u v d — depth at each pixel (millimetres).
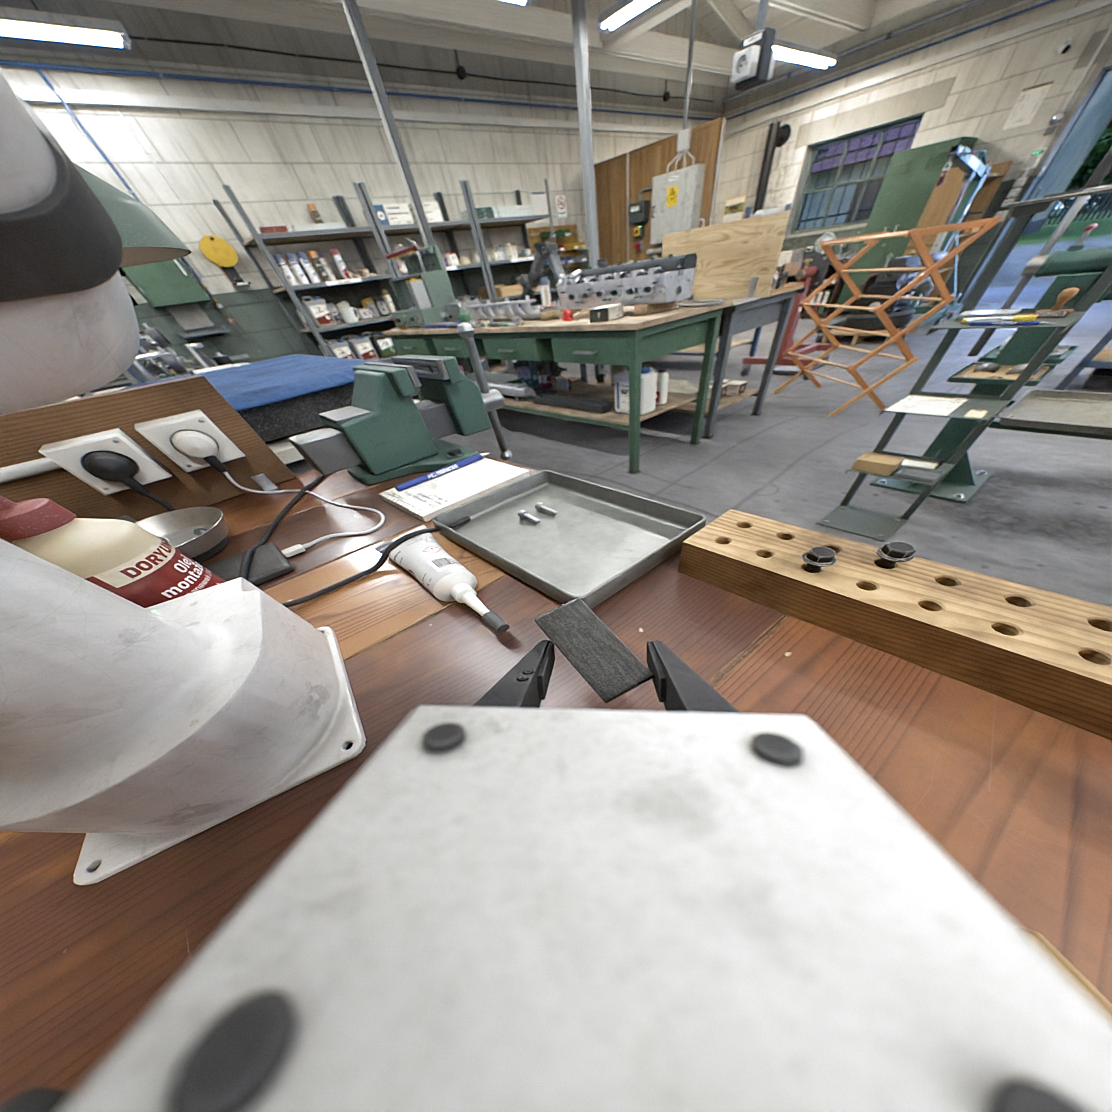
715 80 4761
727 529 265
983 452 1879
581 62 2725
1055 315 901
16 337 92
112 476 391
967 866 139
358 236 3561
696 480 2007
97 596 144
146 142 2657
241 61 2696
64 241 82
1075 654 162
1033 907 129
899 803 157
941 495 1612
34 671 122
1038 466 1721
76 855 179
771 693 202
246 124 2862
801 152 4848
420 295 2552
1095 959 119
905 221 4377
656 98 4462
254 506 489
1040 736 170
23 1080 126
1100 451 1758
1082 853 138
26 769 138
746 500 1789
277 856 169
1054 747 166
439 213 3547
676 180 3859
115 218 262
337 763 196
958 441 1549
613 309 1656
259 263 3314
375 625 281
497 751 54
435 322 2700
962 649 181
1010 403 1492
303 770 194
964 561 1307
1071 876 134
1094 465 1674
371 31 2966
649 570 291
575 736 57
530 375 2737
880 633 206
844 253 5202
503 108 3695
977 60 3704
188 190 2876
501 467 468
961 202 3627
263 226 3205
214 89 2697
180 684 160
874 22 3934
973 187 3529
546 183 3867
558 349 1902
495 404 555
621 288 1684
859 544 236
